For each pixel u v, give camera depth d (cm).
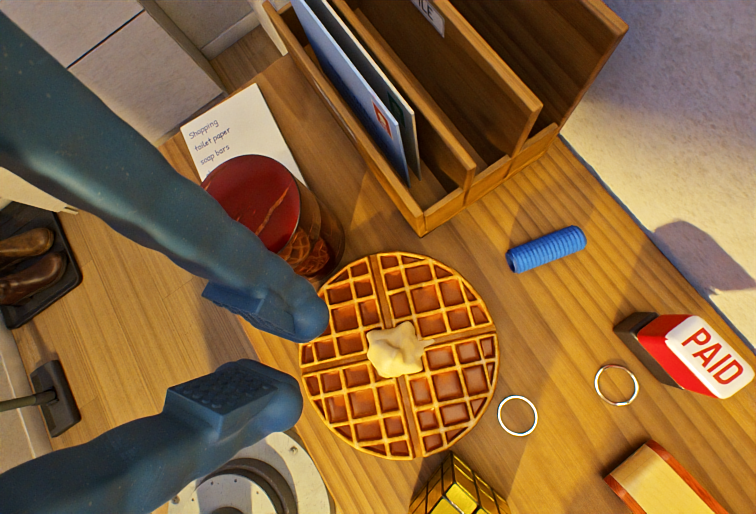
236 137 37.6
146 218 7.5
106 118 6.4
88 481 7.8
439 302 30.4
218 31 136.7
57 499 7.2
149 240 8.2
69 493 7.4
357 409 30.5
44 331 135.7
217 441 10.6
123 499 8.3
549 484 28.1
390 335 29.5
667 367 24.4
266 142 36.9
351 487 30.6
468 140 32.4
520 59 26.1
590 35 19.5
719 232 24.0
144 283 131.6
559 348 29.6
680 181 24.3
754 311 25.4
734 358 21.5
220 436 10.6
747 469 26.1
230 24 137.0
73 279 136.4
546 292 30.5
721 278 26.3
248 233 10.3
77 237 140.4
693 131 21.3
